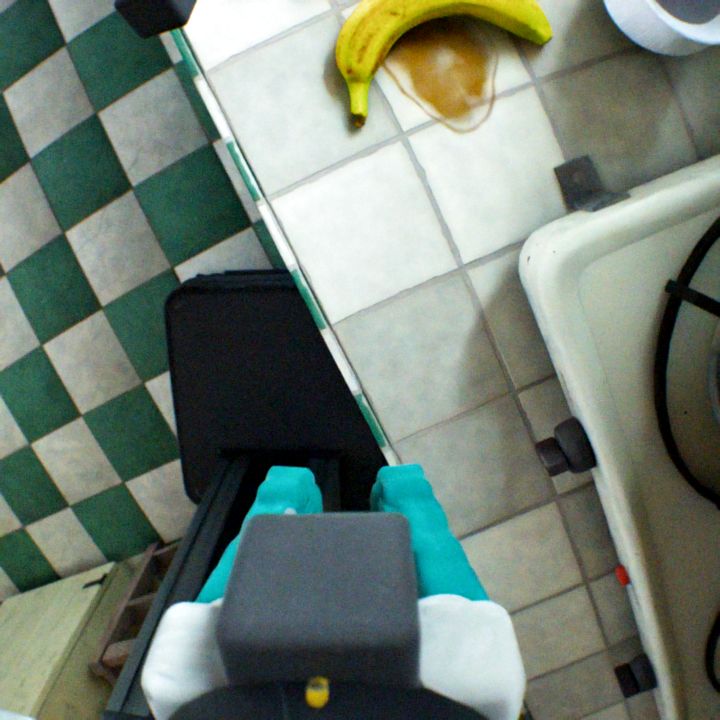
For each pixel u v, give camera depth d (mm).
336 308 424
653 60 361
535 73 369
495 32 360
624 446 378
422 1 328
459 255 412
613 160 387
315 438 1127
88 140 1176
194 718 86
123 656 1057
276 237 408
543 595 506
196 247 1258
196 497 1172
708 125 375
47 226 1236
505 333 429
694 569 414
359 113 372
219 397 1102
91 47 1104
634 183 392
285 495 184
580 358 356
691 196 322
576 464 392
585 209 364
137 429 1397
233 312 1051
